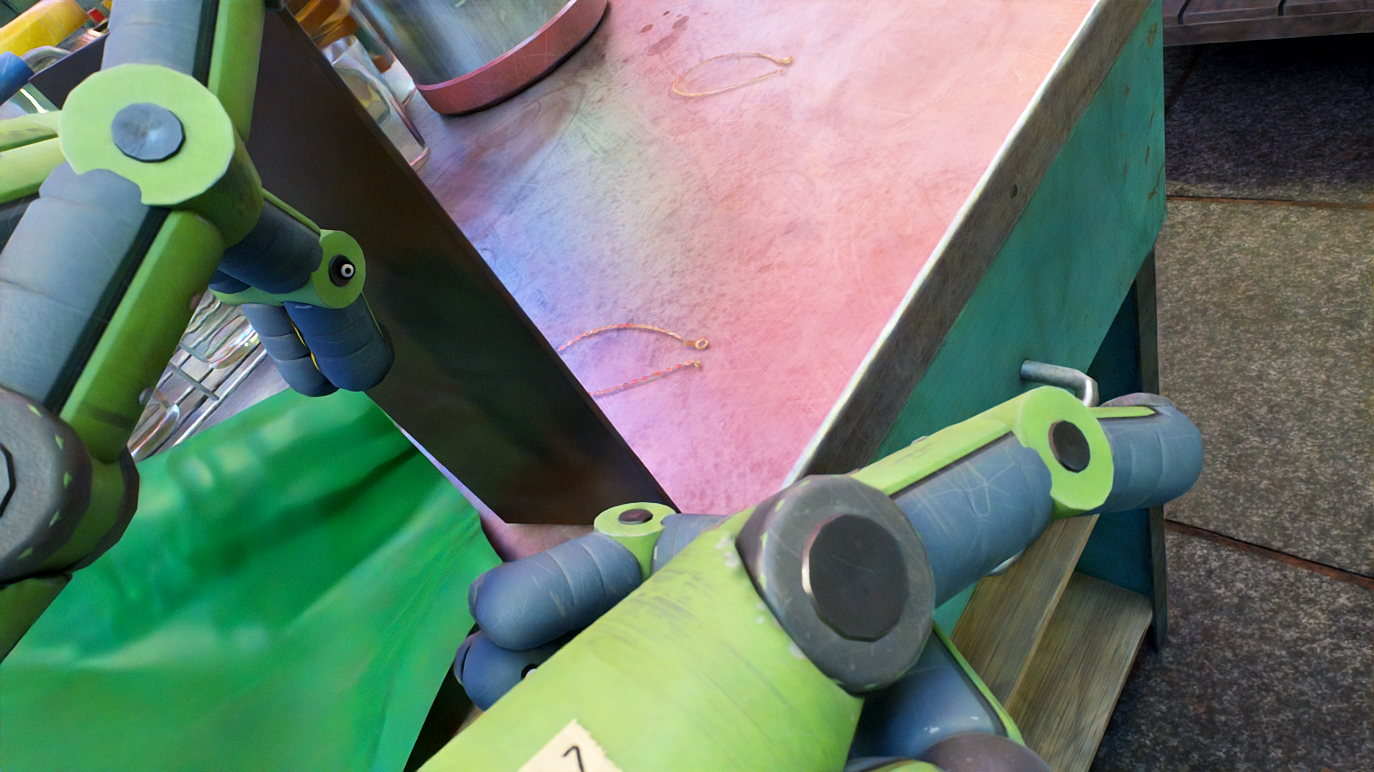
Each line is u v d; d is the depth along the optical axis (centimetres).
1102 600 89.5
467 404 21.7
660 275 33.2
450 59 52.4
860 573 7.5
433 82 54.6
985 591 65.2
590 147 44.1
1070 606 90.6
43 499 7.7
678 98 43.1
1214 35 134.5
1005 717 8.1
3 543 7.5
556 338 33.7
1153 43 38.3
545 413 21.1
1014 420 9.8
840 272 28.4
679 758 5.6
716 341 29.0
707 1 50.1
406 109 63.8
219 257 9.6
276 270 13.2
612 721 5.8
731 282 30.8
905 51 35.9
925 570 7.9
